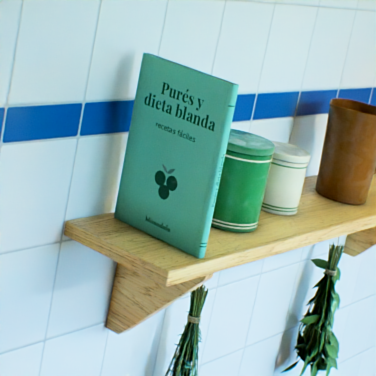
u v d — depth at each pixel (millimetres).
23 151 1409
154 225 1529
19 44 1343
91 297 1629
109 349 1710
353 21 2039
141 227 1545
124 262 1457
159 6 1547
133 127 1539
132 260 1448
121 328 1658
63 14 1391
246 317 2052
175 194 1500
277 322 2166
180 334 1780
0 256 1434
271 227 1699
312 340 2176
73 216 1534
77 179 1516
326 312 2184
